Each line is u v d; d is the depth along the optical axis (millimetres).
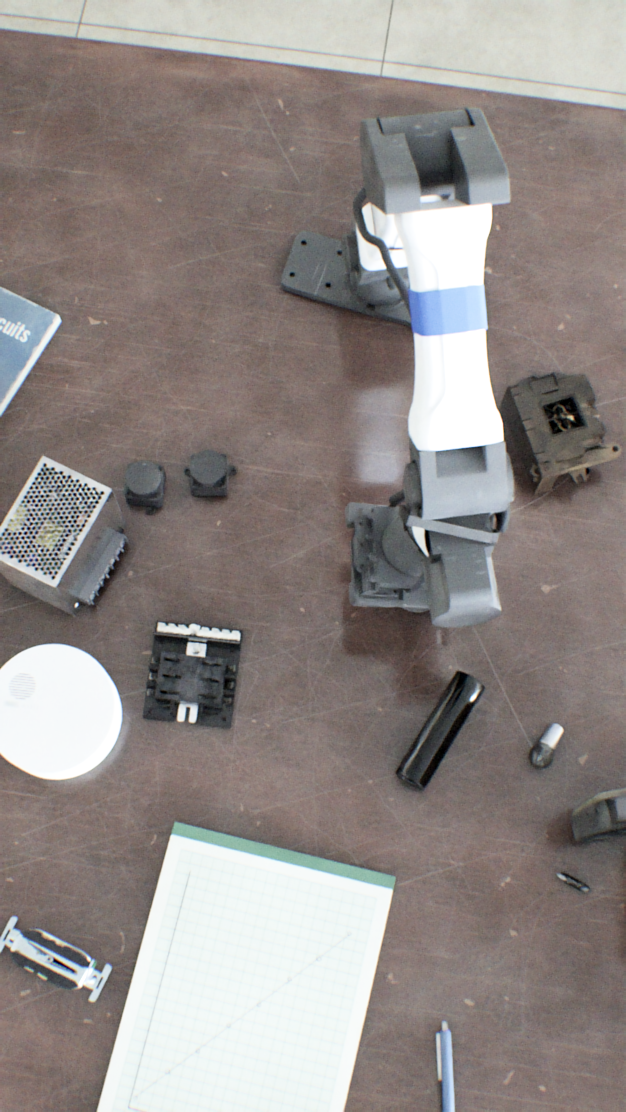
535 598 1278
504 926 1189
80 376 1347
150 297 1373
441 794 1224
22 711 1200
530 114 1438
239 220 1400
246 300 1372
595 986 1173
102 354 1354
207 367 1350
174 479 1314
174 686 1230
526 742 1238
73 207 1405
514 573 1286
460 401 978
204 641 1252
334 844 1210
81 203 1406
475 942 1185
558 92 2487
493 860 1206
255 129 1433
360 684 1254
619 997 1170
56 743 1191
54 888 1199
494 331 1361
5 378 1331
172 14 2540
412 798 1223
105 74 1454
